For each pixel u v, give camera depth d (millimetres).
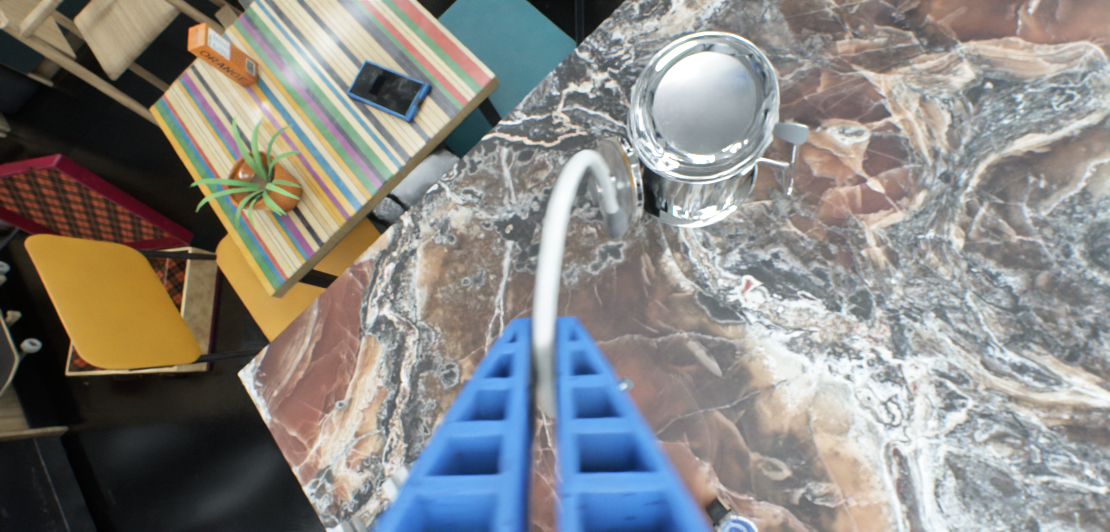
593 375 103
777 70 615
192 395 1775
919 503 492
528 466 102
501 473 82
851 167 570
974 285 516
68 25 1548
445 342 658
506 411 105
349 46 935
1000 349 500
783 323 556
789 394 541
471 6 1239
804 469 523
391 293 694
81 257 991
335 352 698
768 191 589
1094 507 457
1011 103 541
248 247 902
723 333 570
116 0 1503
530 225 659
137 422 1815
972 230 527
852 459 514
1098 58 528
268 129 946
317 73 942
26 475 1683
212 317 1805
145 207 1597
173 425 1770
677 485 78
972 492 483
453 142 1173
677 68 495
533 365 115
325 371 696
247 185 847
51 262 934
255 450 1663
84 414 1888
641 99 518
